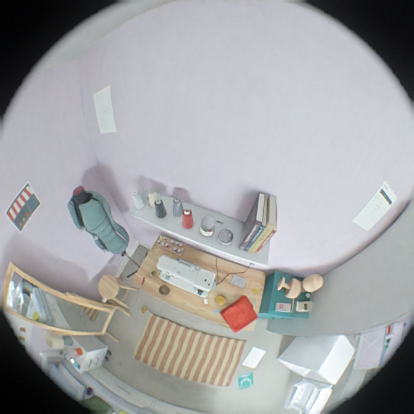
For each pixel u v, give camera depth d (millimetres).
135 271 1561
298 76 198
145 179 782
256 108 339
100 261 1150
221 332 1255
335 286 646
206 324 1315
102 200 616
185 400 460
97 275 1106
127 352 842
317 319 637
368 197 323
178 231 669
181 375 771
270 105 314
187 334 1195
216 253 1172
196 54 231
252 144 440
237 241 669
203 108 393
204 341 1154
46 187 415
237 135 435
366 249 464
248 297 958
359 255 518
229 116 391
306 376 479
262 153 451
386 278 206
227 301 931
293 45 113
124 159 710
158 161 644
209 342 1150
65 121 372
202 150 528
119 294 1361
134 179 821
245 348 1101
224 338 1193
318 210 513
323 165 372
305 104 259
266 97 298
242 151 475
